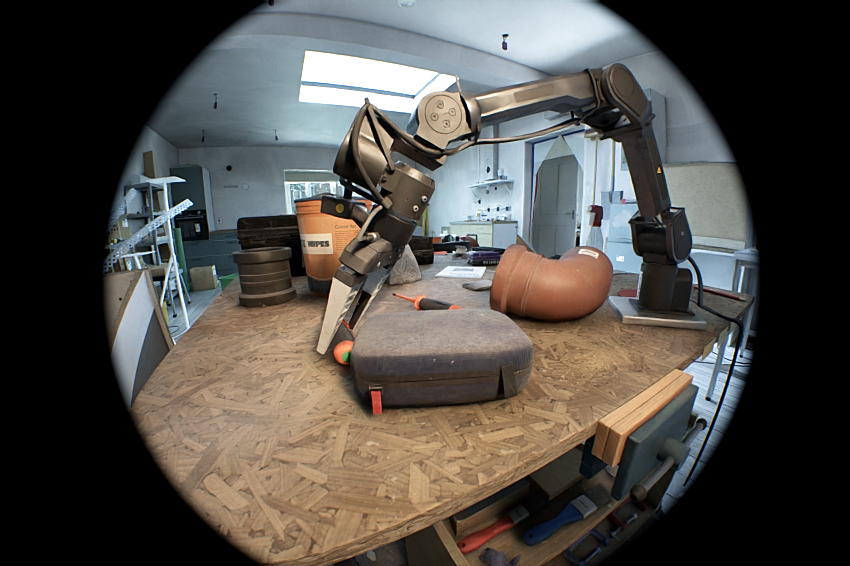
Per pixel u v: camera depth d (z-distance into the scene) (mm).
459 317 341
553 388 300
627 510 768
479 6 1948
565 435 230
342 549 147
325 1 1784
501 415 261
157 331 616
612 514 746
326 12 1927
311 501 174
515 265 475
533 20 2090
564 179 4801
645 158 409
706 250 1973
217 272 5314
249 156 5603
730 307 521
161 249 3754
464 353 261
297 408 274
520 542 440
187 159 5070
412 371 257
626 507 780
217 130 4360
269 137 5130
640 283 502
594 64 2738
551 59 2728
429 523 174
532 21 2105
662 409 257
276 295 634
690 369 1639
